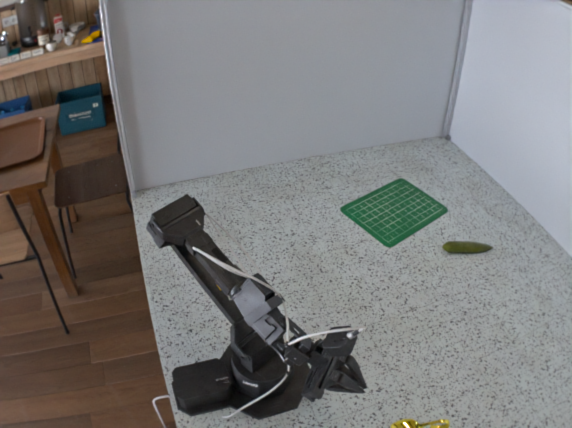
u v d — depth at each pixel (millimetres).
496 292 1137
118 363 1908
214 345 1019
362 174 1555
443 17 1436
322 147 1623
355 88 1513
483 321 1063
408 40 1456
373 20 1369
